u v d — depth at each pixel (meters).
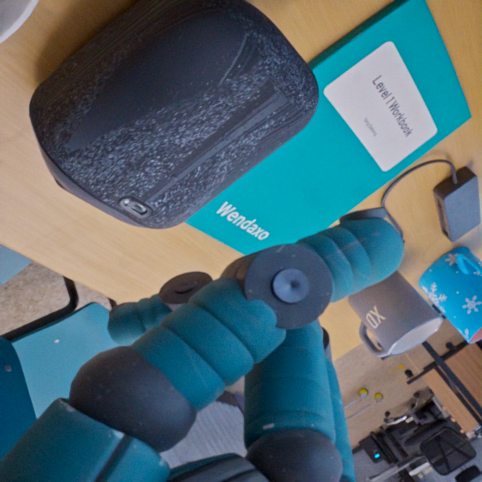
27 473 0.066
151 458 0.071
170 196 0.259
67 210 0.372
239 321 0.080
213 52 0.219
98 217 0.392
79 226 0.390
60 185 0.263
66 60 0.282
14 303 1.562
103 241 0.414
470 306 0.713
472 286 0.720
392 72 0.395
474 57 0.437
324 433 0.081
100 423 0.071
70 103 0.234
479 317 0.702
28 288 1.541
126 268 0.453
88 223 0.392
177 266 0.484
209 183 0.264
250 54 0.222
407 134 0.469
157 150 0.236
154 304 0.118
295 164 0.432
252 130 0.250
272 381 0.088
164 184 0.252
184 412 0.076
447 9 0.376
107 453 0.068
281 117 0.251
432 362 4.758
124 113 0.226
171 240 0.451
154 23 0.229
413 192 0.574
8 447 0.605
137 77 0.224
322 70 0.363
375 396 4.649
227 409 2.721
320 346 0.099
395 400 5.388
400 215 0.600
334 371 0.115
